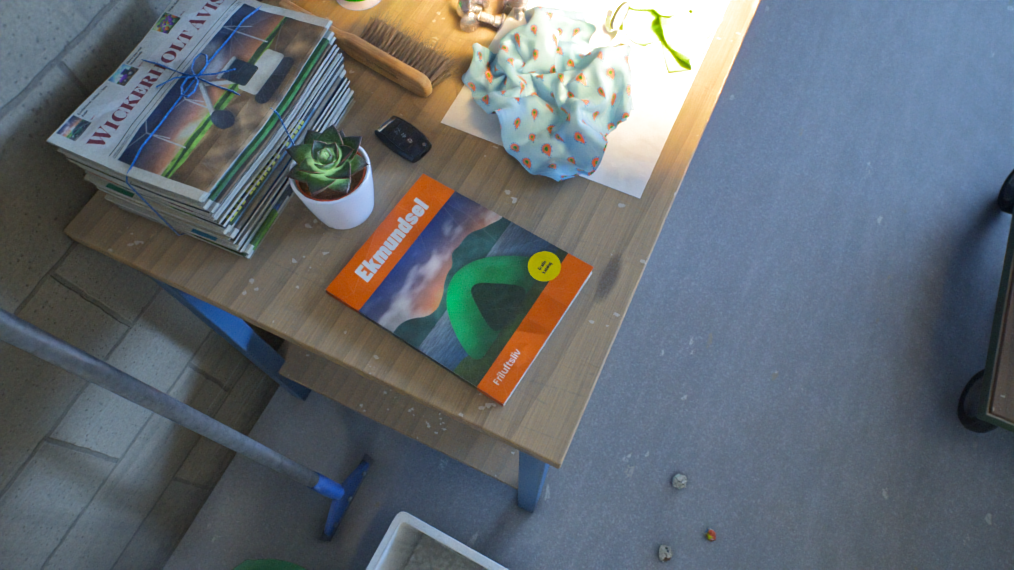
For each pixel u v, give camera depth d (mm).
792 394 1608
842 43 2084
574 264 796
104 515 1189
